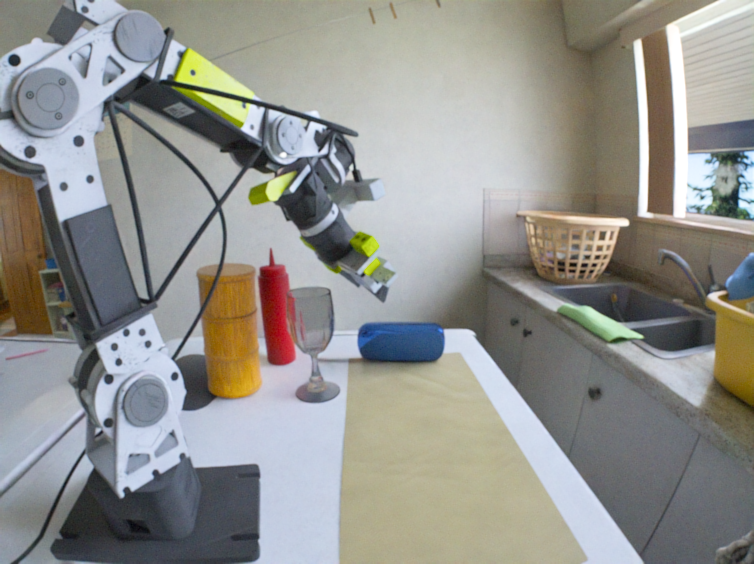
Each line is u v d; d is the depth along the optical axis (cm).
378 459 38.7
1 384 47.8
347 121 149.6
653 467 58.6
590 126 154.8
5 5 93.1
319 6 135.0
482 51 144.2
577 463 89.2
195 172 29.2
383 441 42.0
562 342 102.2
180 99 23.6
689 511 46.1
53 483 28.4
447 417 46.5
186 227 155.9
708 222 101.7
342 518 30.1
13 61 12.9
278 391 54.0
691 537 44.0
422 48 142.9
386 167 155.5
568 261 127.3
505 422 44.4
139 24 18.9
